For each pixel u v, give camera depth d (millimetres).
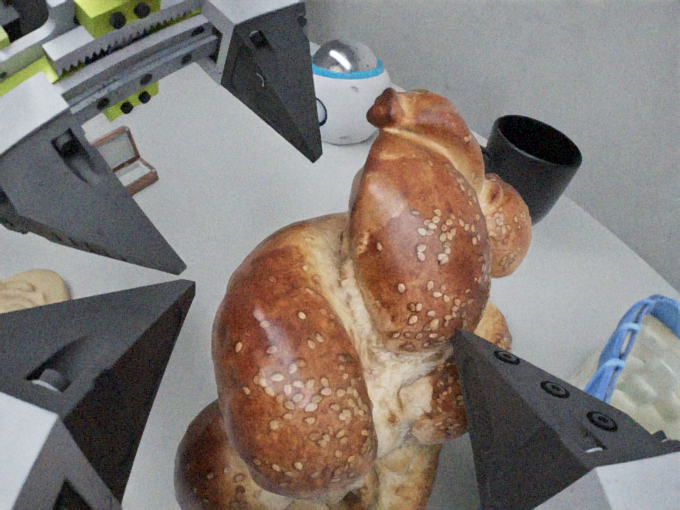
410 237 104
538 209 295
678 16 270
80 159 94
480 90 578
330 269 118
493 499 70
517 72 503
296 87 140
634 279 318
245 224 324
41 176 84
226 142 410
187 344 243
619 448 55
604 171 462
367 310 114
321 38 847
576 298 296
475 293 110
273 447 83
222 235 313
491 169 298
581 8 368
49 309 60
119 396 56
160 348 78
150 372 72
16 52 80
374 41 715
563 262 325
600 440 57
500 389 81
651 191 411
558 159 310
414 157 115
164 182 356
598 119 433
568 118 473
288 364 87
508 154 273
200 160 384
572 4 374
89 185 93
